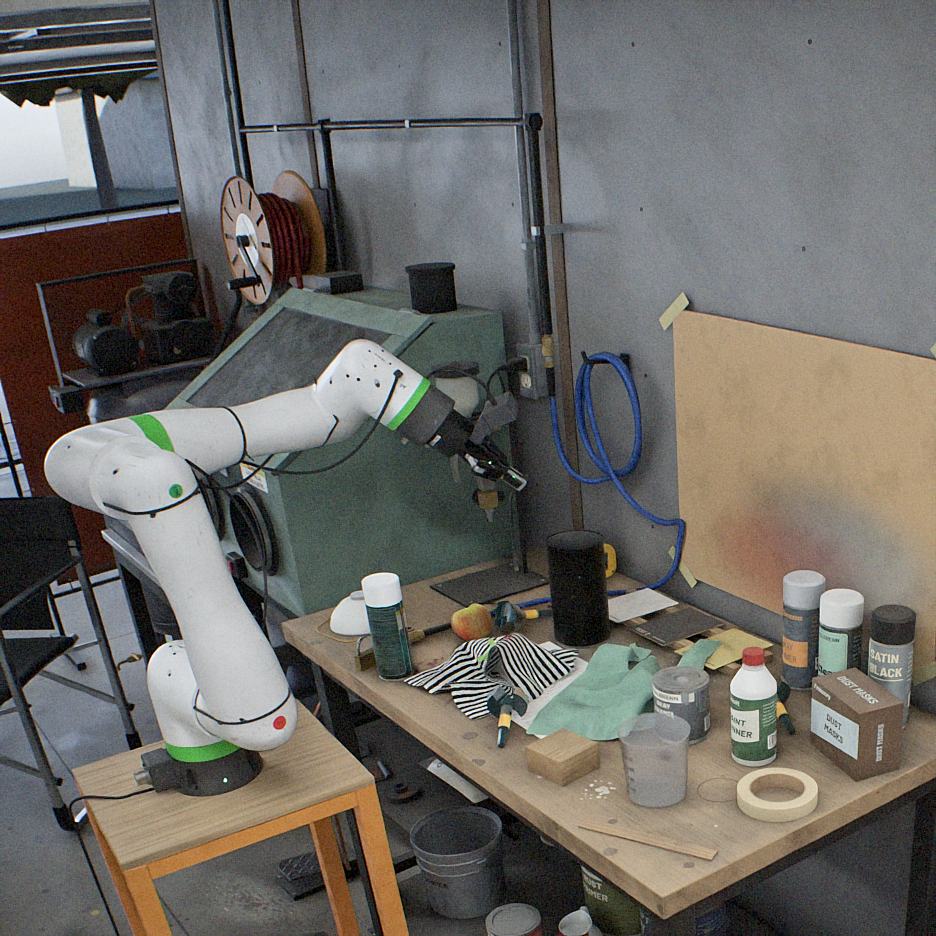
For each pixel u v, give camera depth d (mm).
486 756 1799
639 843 1602
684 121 1824
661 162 1899
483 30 2105
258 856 3054
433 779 3026
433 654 2107
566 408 2369
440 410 1877
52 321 3633
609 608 2230
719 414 2023
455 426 1904
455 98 2253
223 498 2448
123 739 3589
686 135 1833
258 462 2188
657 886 1519
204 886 2938
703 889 1549
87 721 3691
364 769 1998
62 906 2855
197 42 3060
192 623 1637
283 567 2312
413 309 2340
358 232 2749
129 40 4647
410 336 2214
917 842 1986
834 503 1901
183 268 3859
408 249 2603
